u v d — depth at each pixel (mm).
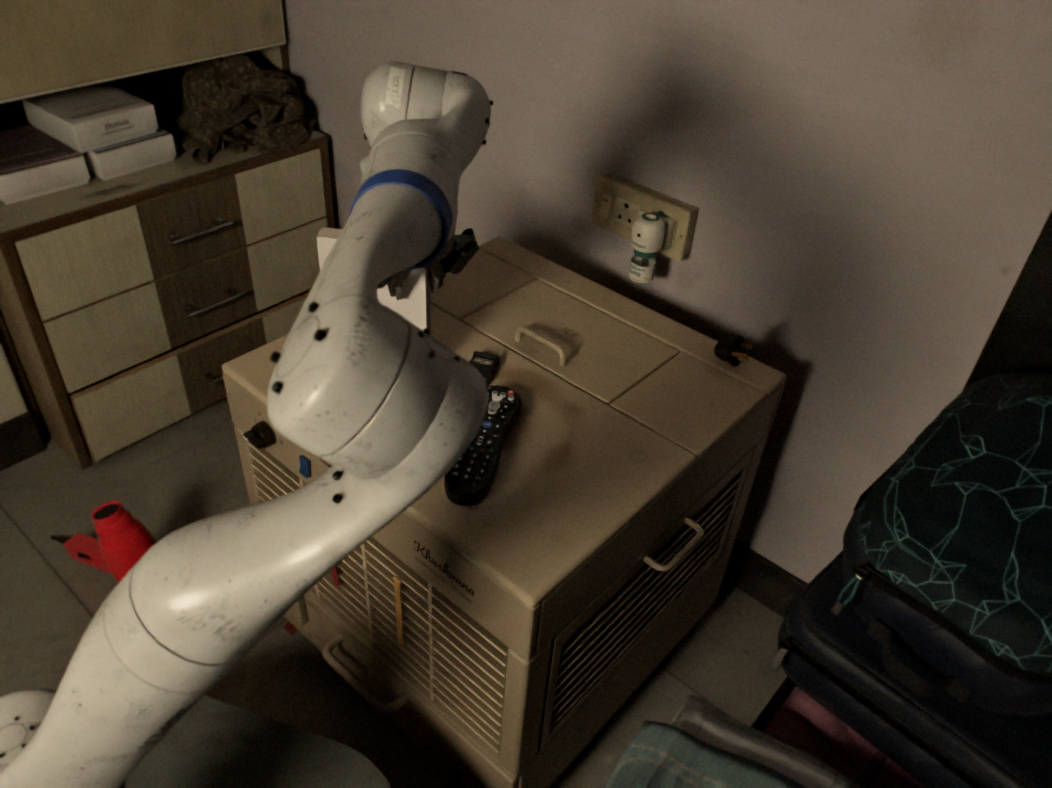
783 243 1180
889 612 700
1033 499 688
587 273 1461
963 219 1003
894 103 998
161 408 1727
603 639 1033
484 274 1284
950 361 1091
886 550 697
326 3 1613
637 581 1027
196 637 491
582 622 937
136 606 495
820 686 779
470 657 951
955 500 705
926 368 1117
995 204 972
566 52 1286
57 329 1497
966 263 1023
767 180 1154
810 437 1294
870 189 1063
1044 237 872
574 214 1421
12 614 1397
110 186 1510
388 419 431
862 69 1006
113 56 1474
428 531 882
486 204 1558
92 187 1503
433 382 445
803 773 687
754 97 1113
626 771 675
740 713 1337
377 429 431
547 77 1332
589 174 1361
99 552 1412
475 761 1067
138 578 502
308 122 1775
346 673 1152
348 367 417
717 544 1258
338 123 1755
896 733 731
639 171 1292
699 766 678
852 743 770
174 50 1552
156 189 1520
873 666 738
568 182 1399
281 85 1662
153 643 492
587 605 929
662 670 1391
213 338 1749
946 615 664
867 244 1097
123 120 1522
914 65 965
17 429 1642
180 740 938
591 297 1250
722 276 1274
